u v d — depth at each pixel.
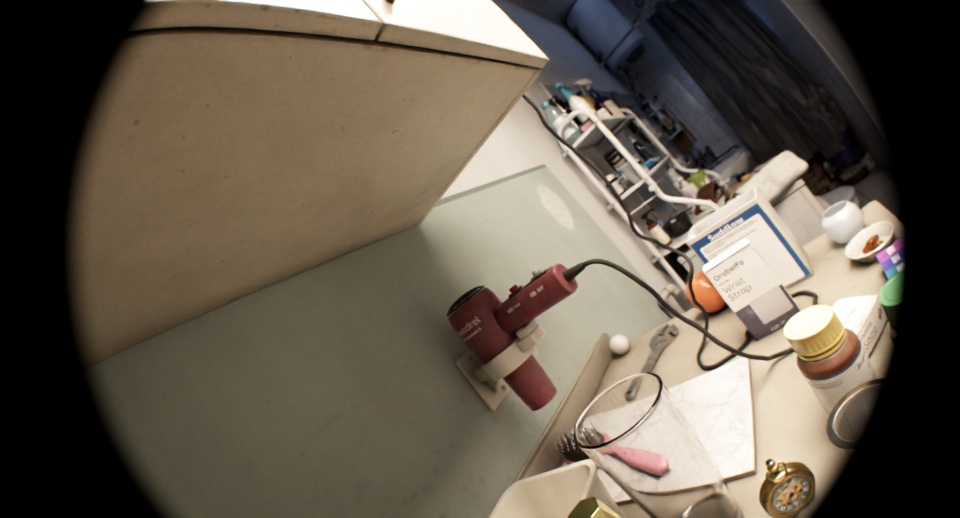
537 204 1.050
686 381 0.526
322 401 0.436
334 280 0.538
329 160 0.336
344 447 0.420
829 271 0.469
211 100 0.198
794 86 2.447
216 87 0.193
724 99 2.830
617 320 0.954
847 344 0.239
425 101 0.363
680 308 1.258
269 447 0.374
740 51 2.613
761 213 0.512
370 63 0.267
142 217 0.226
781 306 0.450
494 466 0.521
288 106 0.246
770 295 0.454
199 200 0.257
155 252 0.263
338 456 0.411
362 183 0.417
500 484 0.509
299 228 0.403
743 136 2.841
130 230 0.226
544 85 1.774
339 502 0.383
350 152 0.349
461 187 0.872
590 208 1.266
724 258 0.478
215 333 0.403
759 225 0.520
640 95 3.276
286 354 0.441
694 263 1.232
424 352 0.561
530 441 0.582
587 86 1.701
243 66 0.195
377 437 0.450
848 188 1.586
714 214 0.622
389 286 0.591
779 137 2.658
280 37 0.197
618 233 1.291
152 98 0.168
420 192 0.567
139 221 0.227
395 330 0.553
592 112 1.319
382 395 0.485
